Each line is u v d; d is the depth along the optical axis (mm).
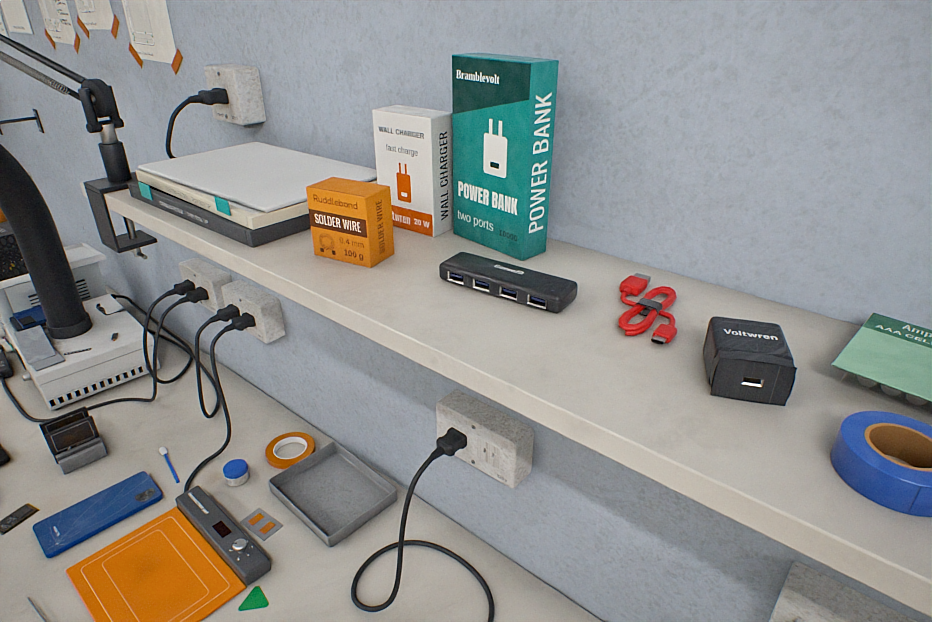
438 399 775
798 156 403
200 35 827
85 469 941
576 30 472
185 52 869
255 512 864
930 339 366
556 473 679
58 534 816
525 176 475
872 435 291
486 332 403
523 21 499
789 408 330
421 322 415
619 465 612
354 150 702
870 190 383
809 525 258
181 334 1316
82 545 811
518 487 734
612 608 702
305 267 497
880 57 355
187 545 806
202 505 848
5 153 963
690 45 421
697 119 437
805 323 415
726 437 308
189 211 588
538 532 741
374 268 496
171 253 1183
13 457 964
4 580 761
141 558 787
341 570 779
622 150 484
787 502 269
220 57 814
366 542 819
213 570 772
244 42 766
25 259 1066
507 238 514
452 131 536
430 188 537
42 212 1044
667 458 295
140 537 818
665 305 428
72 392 1079
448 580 766
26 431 1022
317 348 936
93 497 877
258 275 504
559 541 721
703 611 610
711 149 438
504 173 491
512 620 717
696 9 410
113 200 666
